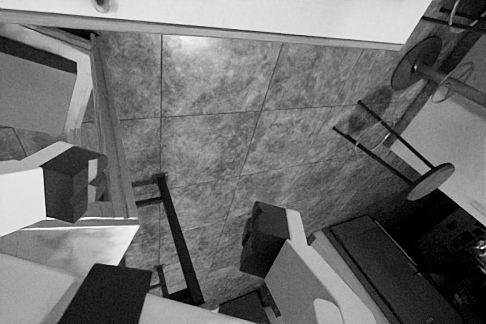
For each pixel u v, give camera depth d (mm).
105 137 546
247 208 2449
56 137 1197
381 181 3445
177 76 1226
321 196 2974
